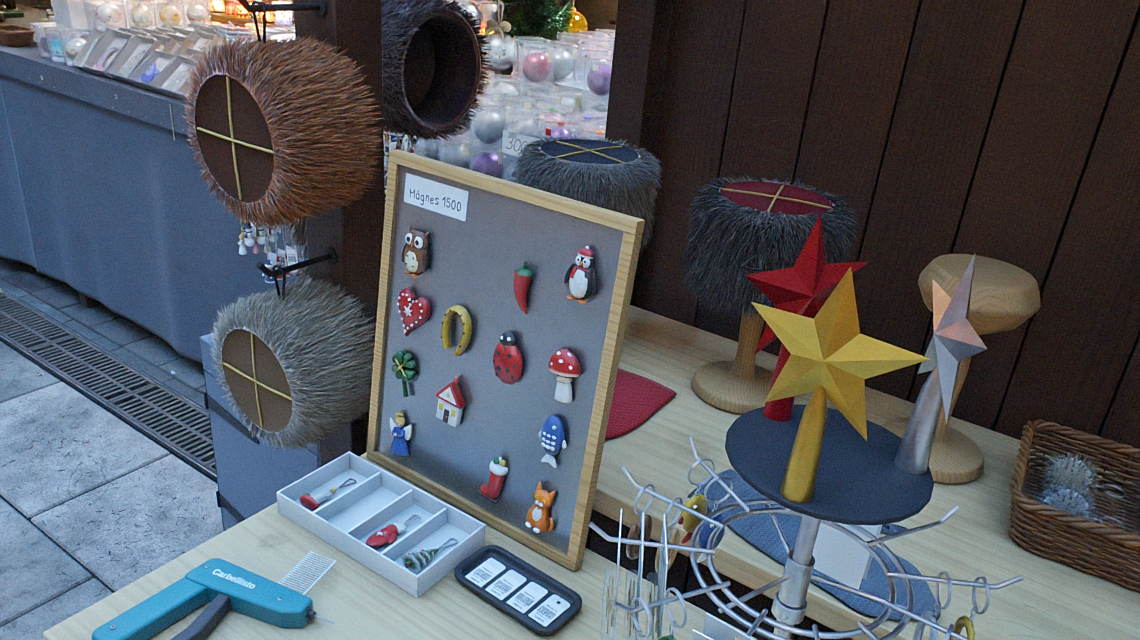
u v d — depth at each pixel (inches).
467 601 31.55
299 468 66.34
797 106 50.19
